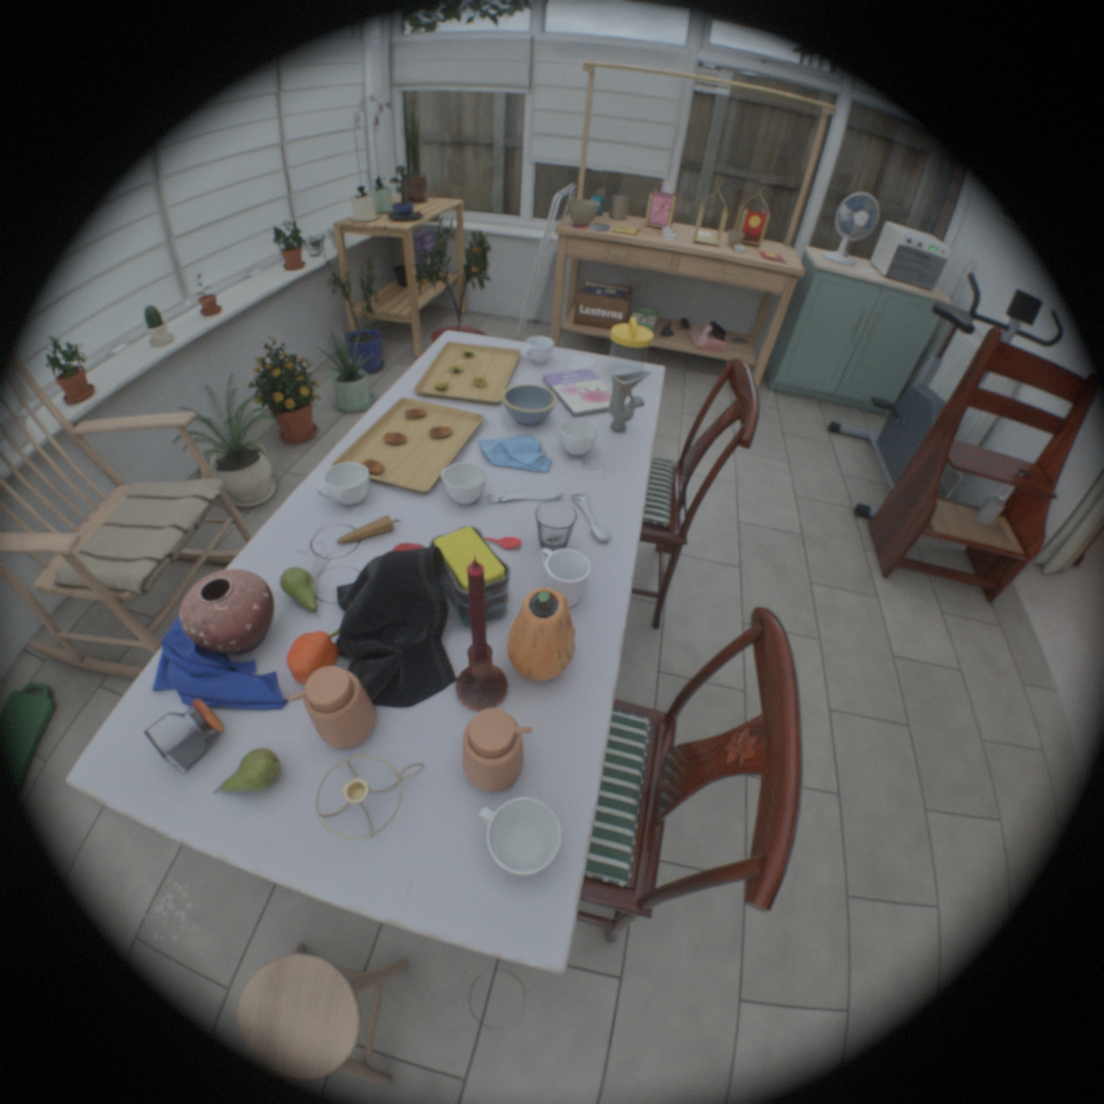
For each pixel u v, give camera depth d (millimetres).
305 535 1044
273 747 737
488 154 4138
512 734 648
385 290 3226
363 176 3097
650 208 2775
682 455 1747
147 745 714
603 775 987
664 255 2691
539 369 1622
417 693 814
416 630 835
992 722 1643
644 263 2746
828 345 2905
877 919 1210
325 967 844
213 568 1878
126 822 1232
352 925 1147
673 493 1668
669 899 734
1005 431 2185
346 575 978
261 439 2467
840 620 1928
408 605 840
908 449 2334
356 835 665
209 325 2033
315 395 2324
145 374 1868
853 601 2002
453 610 939
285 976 824
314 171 2623
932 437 1904
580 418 1434
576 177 4142
